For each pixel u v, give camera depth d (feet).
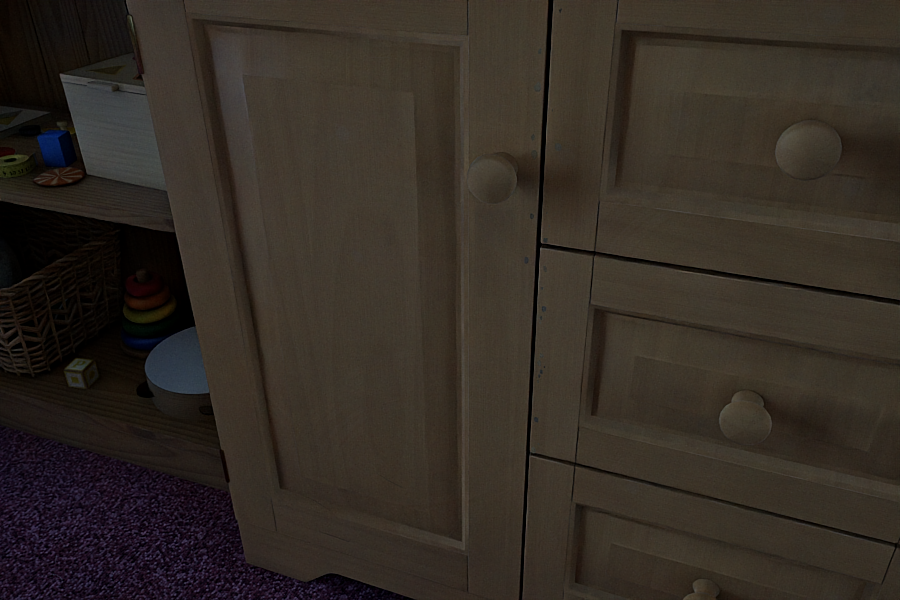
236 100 2.265
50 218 4.505
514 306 2.245
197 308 2.728
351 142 2.183
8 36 4.081
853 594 2.334
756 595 2.443
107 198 3.177
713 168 1.864
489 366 2.384
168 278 4.525
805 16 1.637
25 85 4.202
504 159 1.941
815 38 1.652
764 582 2.412
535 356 2.304
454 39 1.935
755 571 2.412
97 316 4.343
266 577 3.343
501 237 2.151
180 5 2.166
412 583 3.059
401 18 1.954
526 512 2.631
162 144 2.428
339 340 2.563
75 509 3.691
